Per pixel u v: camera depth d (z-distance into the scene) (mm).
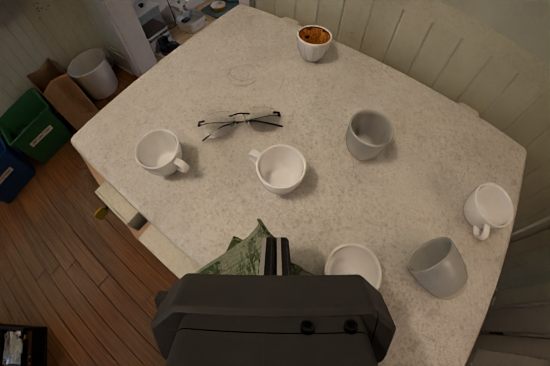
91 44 1516
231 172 386
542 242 581
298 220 353
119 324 1029
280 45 508
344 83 459
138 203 368
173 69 485
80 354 965
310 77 467
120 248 1174
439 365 268
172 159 342
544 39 298
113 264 1142
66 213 1252
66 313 1040
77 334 1002
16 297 1057
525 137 442
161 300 128
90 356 967
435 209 354
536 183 489
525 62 346
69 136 1444
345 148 400
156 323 113
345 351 91
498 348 705
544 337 556
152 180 383
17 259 1141
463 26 384
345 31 555
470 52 410
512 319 709
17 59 1155
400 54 513
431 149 398
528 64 344
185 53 505
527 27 306
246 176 382
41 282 1097
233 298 114
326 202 363
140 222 389
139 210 367
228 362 87
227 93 453
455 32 402
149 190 376
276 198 367
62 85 1255
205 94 453
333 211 357
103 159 401
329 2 520
